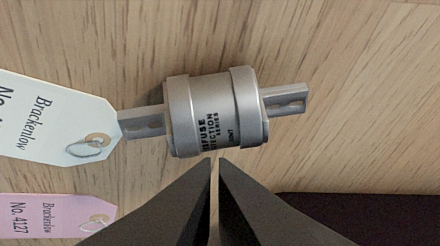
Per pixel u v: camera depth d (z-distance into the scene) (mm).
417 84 176
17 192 195
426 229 225
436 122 200
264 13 135
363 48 154
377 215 224
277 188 229
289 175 220
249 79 136
